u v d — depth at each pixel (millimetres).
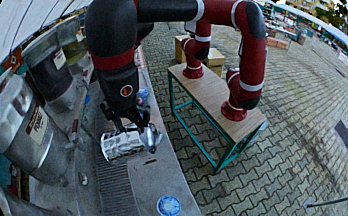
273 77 2846
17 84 129
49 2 1257
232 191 1272
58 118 469
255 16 324
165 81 2447
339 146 1584
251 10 317
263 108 2142
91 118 868
